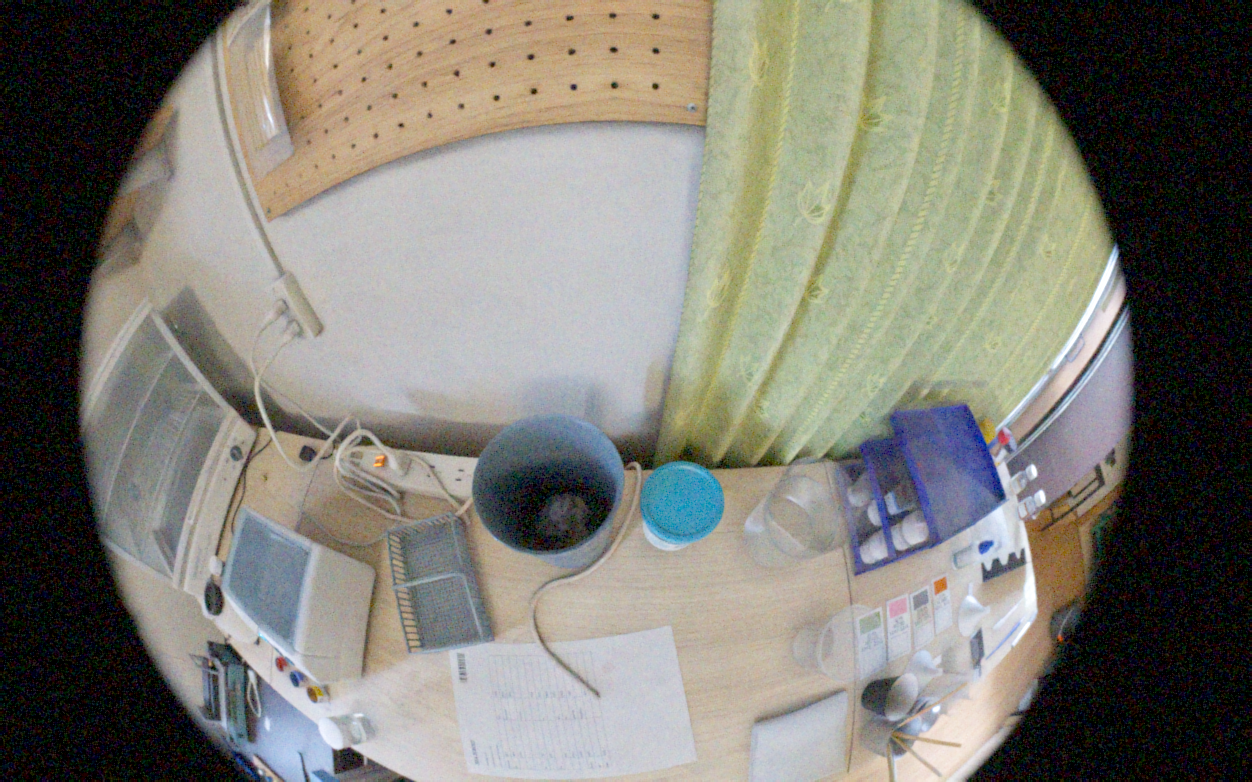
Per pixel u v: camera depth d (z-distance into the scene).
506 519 0.269
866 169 0.138
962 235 0.125
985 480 0.187
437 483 0.338
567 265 0.268
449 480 0.348
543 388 0.400
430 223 0.231
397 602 0.244
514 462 0.283
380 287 0.280
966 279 0.157
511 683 0.226
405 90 0.125
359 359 0.368
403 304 0.299
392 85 0.120
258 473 0.354
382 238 0.236
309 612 0.163
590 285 0.284
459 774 0.140
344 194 0.194
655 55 0.121
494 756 0.165
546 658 0.247
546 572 0.308
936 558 0.248
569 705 0.213
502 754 0.168
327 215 0.206
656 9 0.095
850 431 0.372
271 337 0.329
